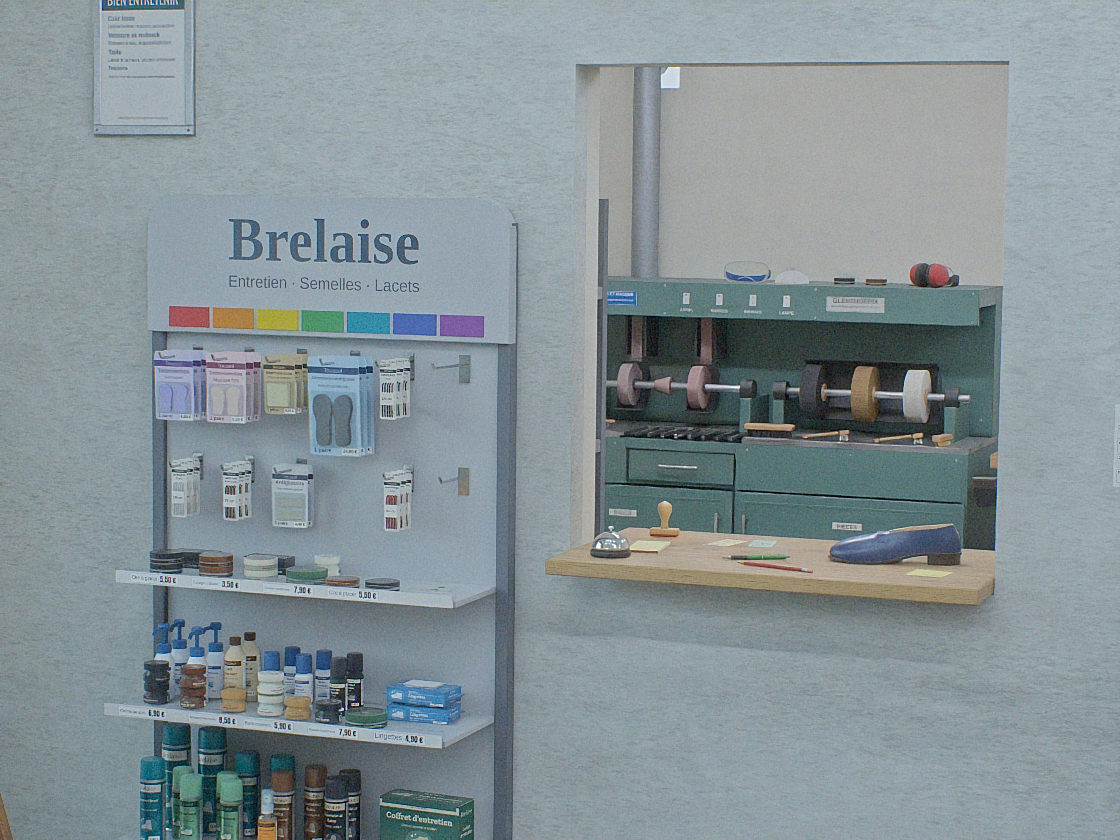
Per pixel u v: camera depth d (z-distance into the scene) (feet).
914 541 16.349
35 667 18.528
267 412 17.145
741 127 28.927
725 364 28.690
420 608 17.217
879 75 28.285
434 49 16.932
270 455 17.539
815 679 16.335
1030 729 15.845
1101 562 15.590
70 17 17.941
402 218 16.904
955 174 28.067
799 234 28.785
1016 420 15.707
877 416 27.657
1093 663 15.663
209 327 17.516
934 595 15.493
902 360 27.931
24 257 18.256
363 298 17.062
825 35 15.940
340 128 17.239
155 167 17.794
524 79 16.713
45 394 18.292
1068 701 15.741
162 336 17.717
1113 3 15.269
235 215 17.365
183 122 17.642
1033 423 15.670
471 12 16.810
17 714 18.622
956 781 16.050
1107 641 15.619
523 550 17.012
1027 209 15.568
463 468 16.993
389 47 17.052
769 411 28.547
